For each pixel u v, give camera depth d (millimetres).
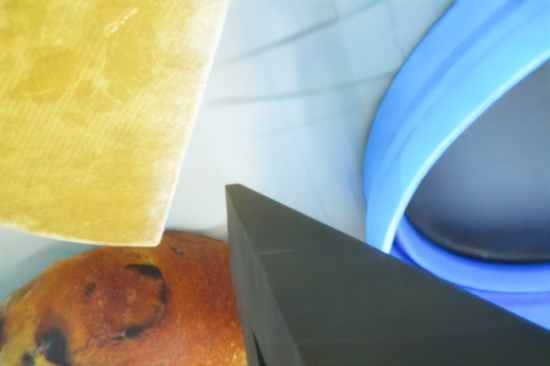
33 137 231
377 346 79
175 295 300
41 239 307
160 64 223
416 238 340
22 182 241
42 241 308
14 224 251
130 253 307
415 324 83
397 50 286
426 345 79
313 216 333
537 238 370
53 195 246
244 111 288
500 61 252
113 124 233
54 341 298
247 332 115
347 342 80
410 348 79
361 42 280
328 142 307
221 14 217
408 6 274
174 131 239
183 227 320
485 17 265
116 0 208
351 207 334
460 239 359
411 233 336
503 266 373
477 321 82
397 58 288
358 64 286
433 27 277
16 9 204
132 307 297
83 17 209
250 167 307
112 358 294
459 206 343
